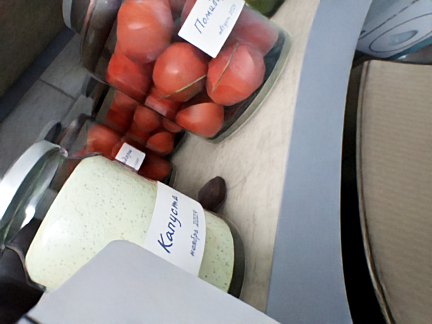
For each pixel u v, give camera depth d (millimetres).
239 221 196
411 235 236
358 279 470
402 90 319
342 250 507
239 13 242
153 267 54
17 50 510
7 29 455
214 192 228
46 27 573
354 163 476
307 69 222
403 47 549
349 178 510
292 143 184
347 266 489
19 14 468
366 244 228
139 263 53
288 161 176
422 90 321
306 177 176
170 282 51
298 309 138
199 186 308
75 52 662
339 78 231
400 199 251
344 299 150
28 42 534
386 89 318
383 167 266
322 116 206
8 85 541
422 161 276
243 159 239
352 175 501
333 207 174
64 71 631
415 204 251
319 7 258
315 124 200
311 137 193
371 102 306
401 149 280
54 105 591
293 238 154
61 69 630
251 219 184
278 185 174
